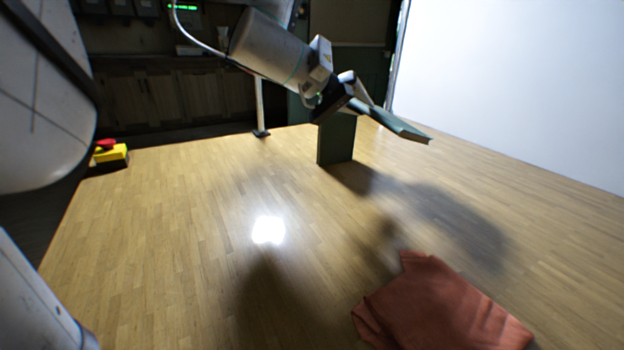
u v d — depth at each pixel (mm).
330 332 346
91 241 477
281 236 506
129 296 383
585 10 665
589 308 391
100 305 369
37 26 101
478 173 772
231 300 383
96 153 689
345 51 1736
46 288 185
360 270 439
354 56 1791
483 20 876
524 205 630
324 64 475
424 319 355
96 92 140
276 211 576
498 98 886
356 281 419
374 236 515
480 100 939
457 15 947
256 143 920
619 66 635
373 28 1757
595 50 664
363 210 590
